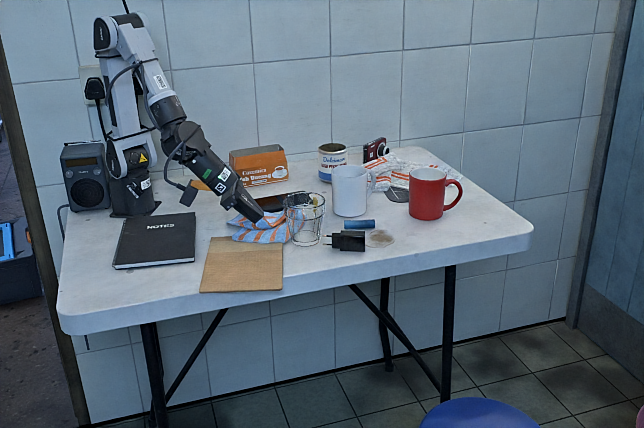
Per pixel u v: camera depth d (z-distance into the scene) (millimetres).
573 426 1790
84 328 1068
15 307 2410
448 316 1445
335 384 1973
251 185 1537
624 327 1964
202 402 1912
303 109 1647
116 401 1833
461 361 2061
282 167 1550
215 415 1861
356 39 1614
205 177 1226
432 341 2122
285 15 1534
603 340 2067
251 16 1511
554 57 1818
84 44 1423
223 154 1629
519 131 1885
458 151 1847
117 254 1214
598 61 1871
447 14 1663
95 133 1509
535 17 1747
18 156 1480
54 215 1559
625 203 1883
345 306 1950
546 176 1986
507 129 1869
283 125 1648
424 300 2039
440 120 1786
